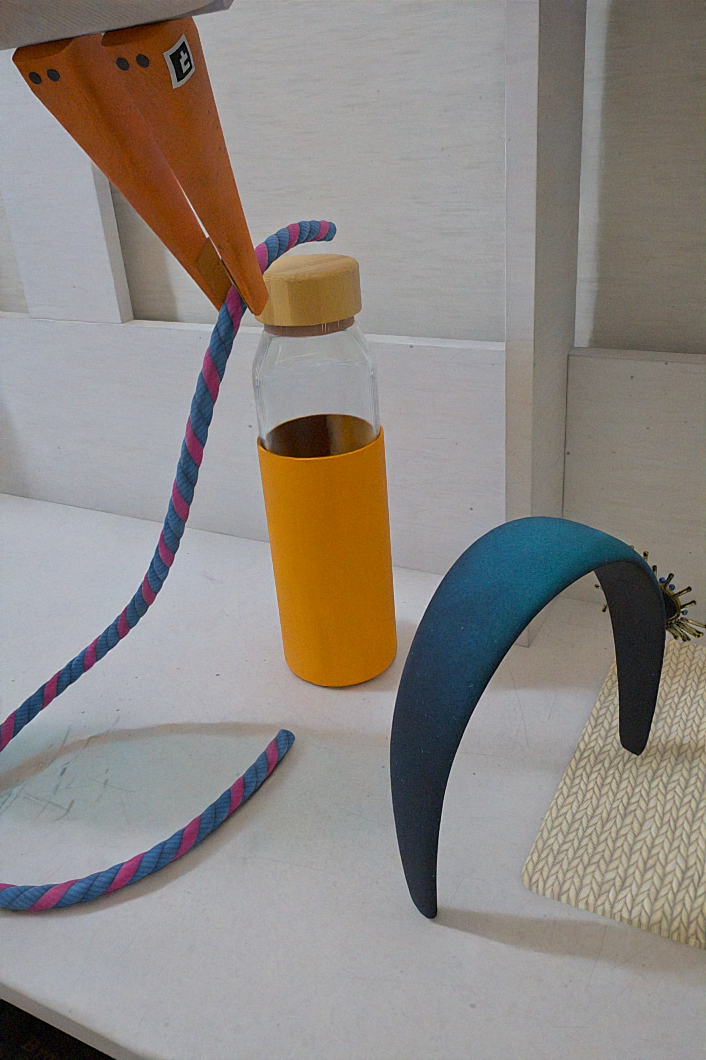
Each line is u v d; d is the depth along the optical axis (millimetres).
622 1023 334
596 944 364
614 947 362
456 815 432
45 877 417
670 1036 328
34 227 672
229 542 706
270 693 529
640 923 368
